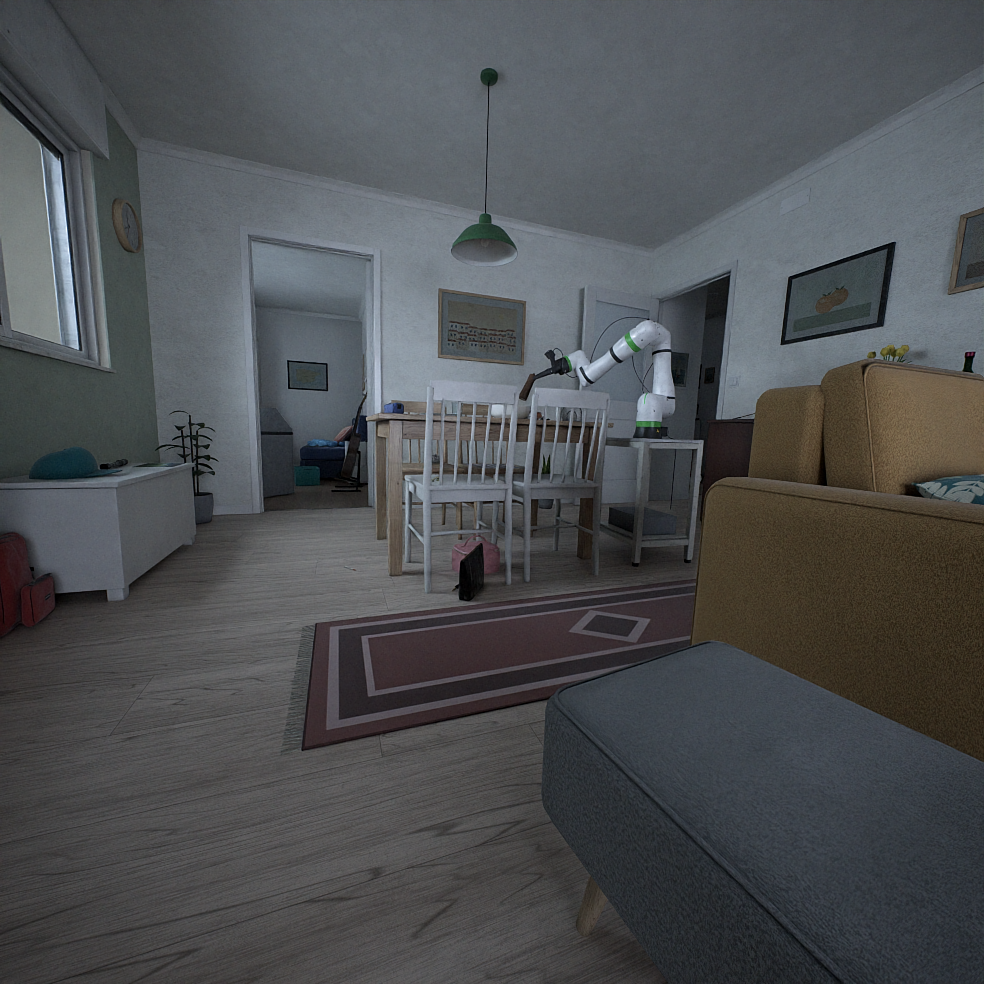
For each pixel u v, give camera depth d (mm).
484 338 3704
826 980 276
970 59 1994
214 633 1381
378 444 2532
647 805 405
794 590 756
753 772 418
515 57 2057
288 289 5651
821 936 290
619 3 1785
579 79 2173
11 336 1736
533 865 670
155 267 2871
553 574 2064
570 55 2037
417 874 651
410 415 1848
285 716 996
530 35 1941
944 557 568
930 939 282
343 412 7124
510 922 591
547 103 2337
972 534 548
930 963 269
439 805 772
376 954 550
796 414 873
